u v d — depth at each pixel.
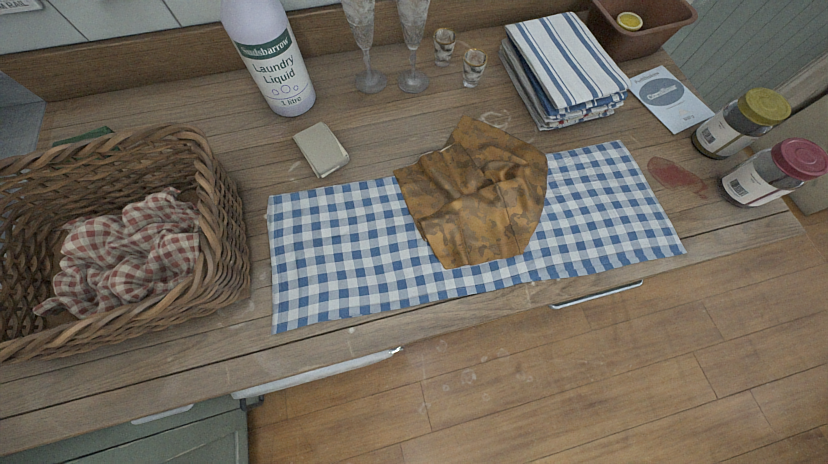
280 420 1.183
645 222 0.524
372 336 0.453
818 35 1.098
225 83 0.636
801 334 1.324
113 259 0.457
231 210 0.458
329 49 0.659
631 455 1.153
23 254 0.449
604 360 1.276
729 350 1.296
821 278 1.418
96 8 0.507
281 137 0.586
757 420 1.201
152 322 0.389
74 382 0.426
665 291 1.387
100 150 0.422
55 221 0.488
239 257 0.441
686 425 1.192
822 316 1.353
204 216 0.374
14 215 0.445
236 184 0.547
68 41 0.539
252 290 0.477
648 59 0.676
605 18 0.603
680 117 0.611
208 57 0.611
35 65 0.548
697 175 0.565
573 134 0.597
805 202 1.525
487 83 0.645
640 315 1.346
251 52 0.472
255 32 0.446
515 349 1.288
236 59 0.628
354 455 1.143
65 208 0.479
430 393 1.223
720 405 1.219
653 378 1.252
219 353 0.442
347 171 0.560
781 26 1.003
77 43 0.547
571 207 0.534
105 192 0.481
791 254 1.461
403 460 1.139
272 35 0.460
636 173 0.561
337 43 0.652
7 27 0.501
